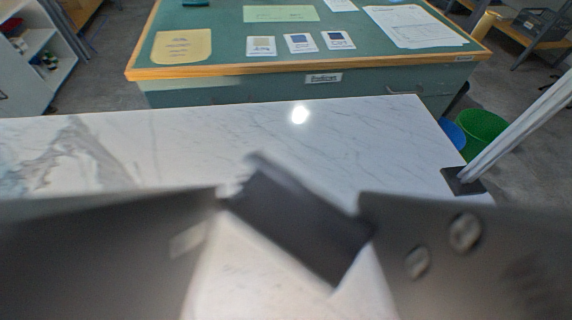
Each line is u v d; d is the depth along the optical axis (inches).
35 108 60.38
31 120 20.06
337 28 29.79
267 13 31.56
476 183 17.37
